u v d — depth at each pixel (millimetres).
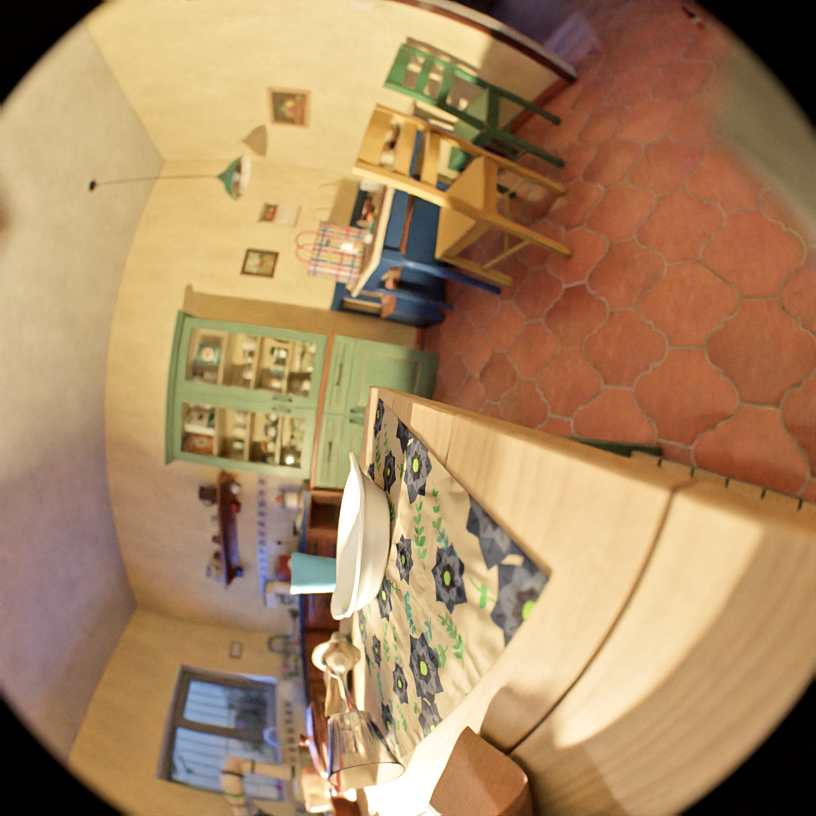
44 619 603
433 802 63
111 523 1901
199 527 2269
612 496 81
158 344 2009
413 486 250
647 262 704
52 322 1034
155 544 2123
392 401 349
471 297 1916
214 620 2360
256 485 2409
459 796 61
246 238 2132
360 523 255
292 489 2498
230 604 2409
